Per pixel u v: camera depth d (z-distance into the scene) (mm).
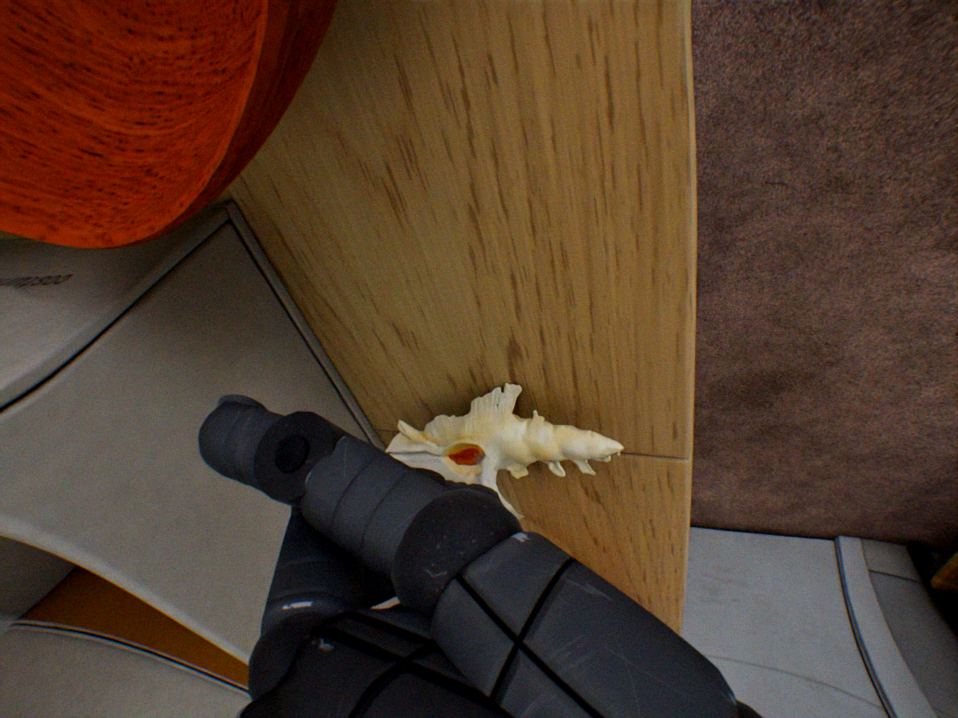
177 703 266
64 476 96
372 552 68
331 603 67
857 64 749
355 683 52
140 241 70
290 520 90
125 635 299
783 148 851
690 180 95
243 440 83
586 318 125
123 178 81
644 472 160
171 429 118
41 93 87
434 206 115
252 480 82
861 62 747
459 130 102
